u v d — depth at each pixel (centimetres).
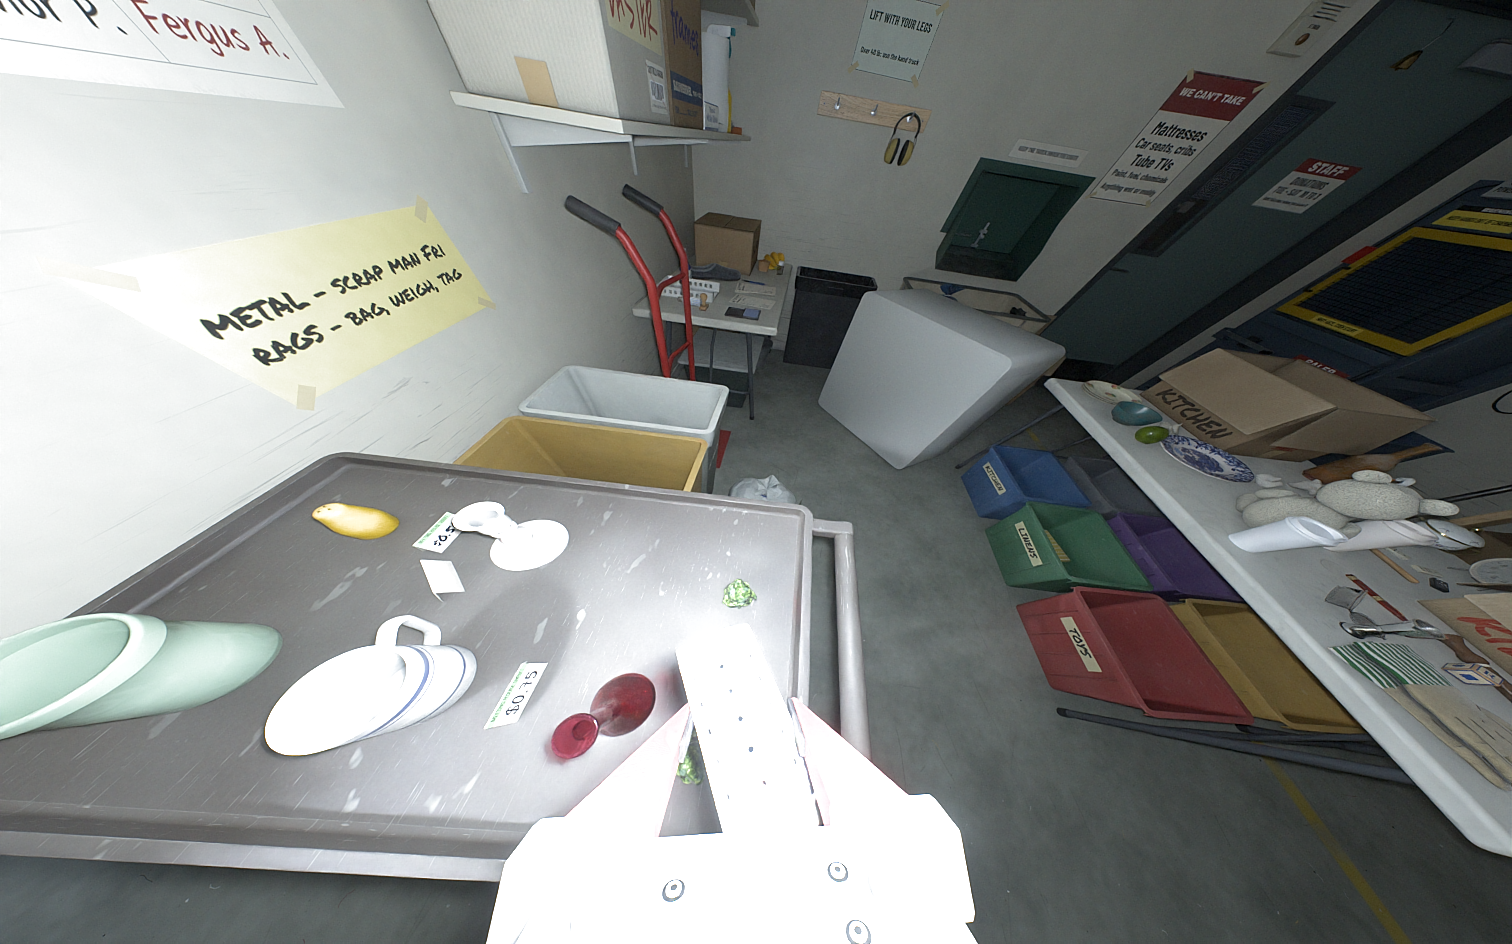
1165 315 227.8
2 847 21.8
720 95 108.7
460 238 61.1
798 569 45.4
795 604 42.1
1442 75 132.4
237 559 38.0
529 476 48.3
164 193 32.2
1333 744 89.7
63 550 31.0
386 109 47.0
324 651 33.1
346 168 44.3
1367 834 94.5
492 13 46.8
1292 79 128.8
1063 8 119.3
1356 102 140.1
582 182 90.2
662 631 38.1
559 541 43.6
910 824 7.1
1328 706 96.4
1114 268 199.7
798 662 35.6
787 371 242.0
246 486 41.5
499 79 52.4
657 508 50.0
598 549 44.2
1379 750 84.9
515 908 6.0
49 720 21.8
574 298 97.3
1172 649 102.8
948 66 133.0
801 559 45.4
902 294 146.2
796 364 251.3
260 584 36.5
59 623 24.5
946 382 132.6
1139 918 78.2
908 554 142.5
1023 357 112.9
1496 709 56.8
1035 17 121.4
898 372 150.1
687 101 81.0
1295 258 185.2
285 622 34.3
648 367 166.5
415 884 69.3
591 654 35.7
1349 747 89.2
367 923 65.5
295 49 38.0
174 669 26.0
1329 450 96.6
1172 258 197.0
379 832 25.5
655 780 8.8
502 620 36.9
